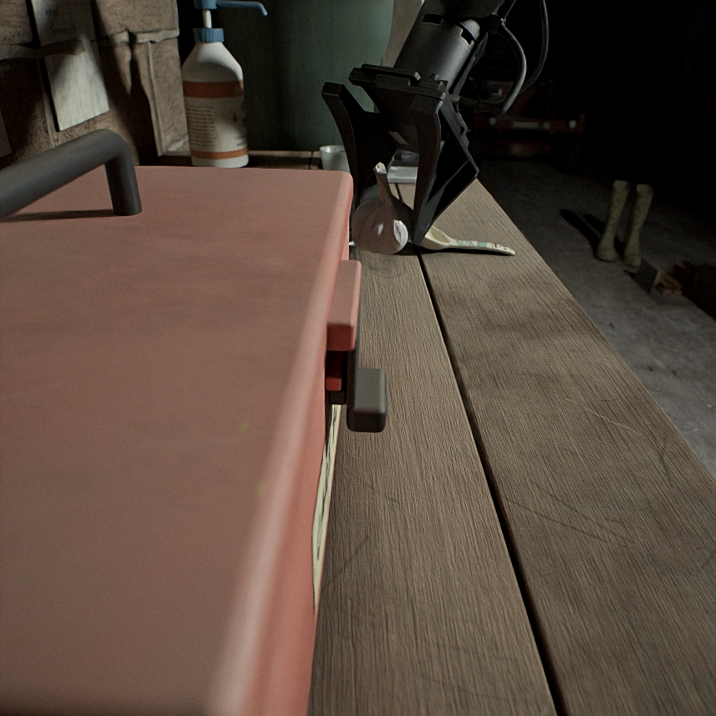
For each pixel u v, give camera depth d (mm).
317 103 1067
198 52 804
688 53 9843
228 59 818
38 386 145
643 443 341
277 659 120
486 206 757
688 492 306
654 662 222
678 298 2561
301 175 337
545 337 452
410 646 228
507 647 228
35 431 130
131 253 225
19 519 107
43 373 150
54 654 85
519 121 4331
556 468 321
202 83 809
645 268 2625
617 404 376
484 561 265
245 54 1066
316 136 1102
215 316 181
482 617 240
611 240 2985
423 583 254
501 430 349
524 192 4049
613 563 265
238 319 179
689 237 3330
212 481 118
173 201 287
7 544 102
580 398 381
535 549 271
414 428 349
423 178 420
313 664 220
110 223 256
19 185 176
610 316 2392
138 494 114
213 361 158
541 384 394
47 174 190
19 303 185
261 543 106
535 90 4839
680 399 1878
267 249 232
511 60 5055
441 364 414
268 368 156
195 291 196
